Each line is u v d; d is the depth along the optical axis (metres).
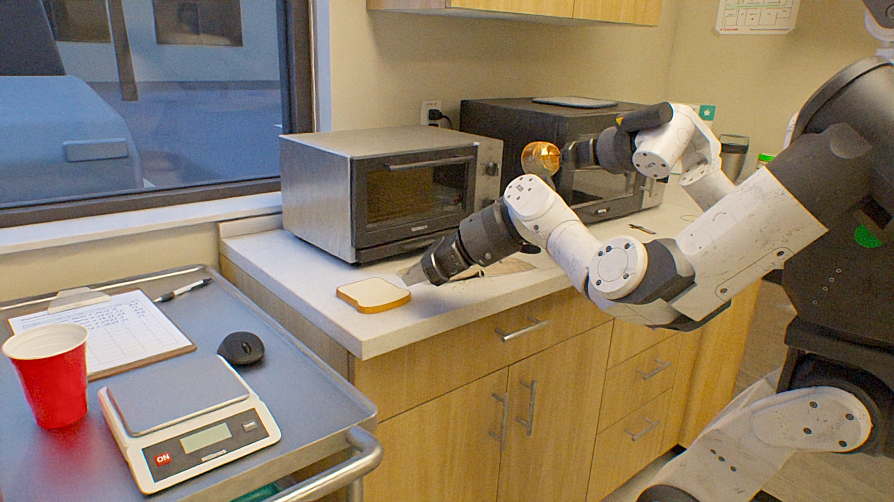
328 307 1.023
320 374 0.921
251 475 0.696
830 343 0.773
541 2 1.371
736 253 0.601
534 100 1.611
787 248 0.590
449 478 1.210
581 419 1.506
